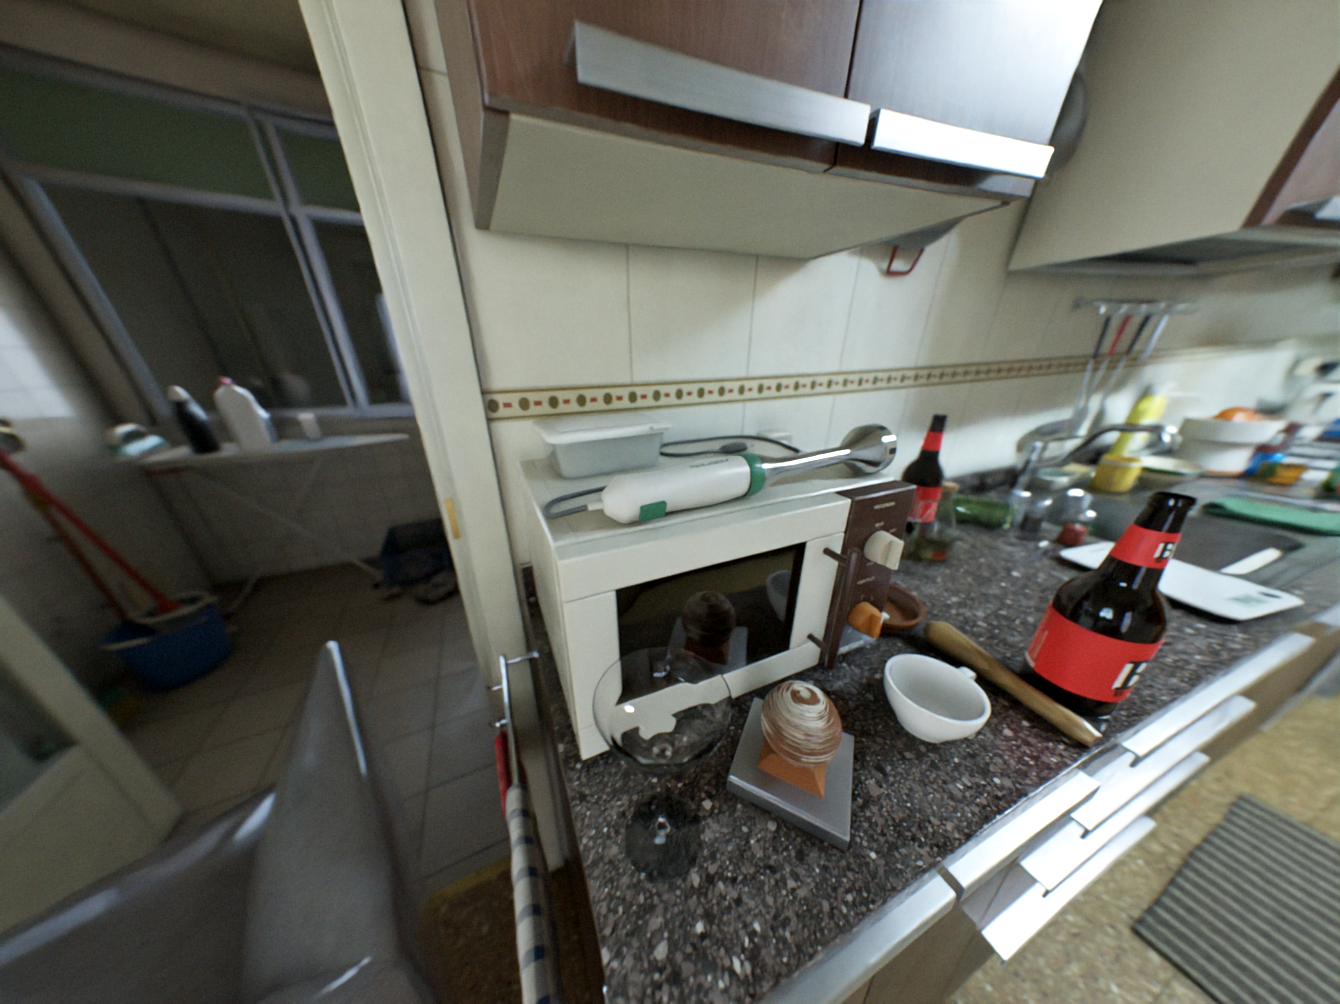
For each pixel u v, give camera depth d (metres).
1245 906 1.062
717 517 0.414
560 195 0.414
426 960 0.499
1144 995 0.924
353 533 2.597
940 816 0.397
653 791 0.417
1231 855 1.153
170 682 1.696
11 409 1.629
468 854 1.134
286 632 2.018
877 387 0.944
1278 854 1.164
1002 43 0.387
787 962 0.308
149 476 2.129
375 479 2.534
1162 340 1.392
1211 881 1.099
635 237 0.575
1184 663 0.585
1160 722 0.539
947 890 0.375
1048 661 0.507
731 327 0.737
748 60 0.306
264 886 0.554
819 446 0.939
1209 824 1.224
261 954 0.502
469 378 0.584
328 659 0.842
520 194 0.412
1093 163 0.830
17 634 0.955
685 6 0.280
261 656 1.869
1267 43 0.675
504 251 0.557
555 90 0.267
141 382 2.032
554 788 0.998
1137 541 0.439
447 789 1.295
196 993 0.594
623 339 0.665
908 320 0.907
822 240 0.614
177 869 0.720
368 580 2.444
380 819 0.571
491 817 1.217
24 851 0.917
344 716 0.713
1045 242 0.903
